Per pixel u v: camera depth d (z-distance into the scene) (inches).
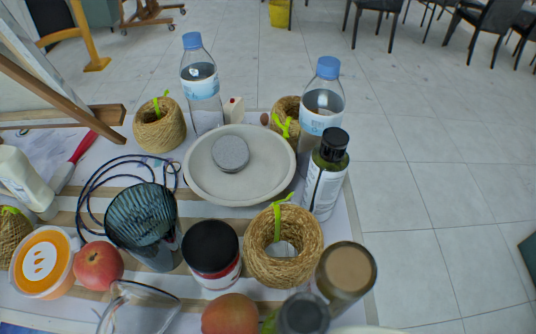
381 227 48.20
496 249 43.63
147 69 86.75
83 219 15.95
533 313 34.55
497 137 65.51
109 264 11.94
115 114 18.60
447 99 76.74
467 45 110.93
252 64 86.77
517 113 74.43
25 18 87.78
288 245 15.06
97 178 18.00
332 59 12.43
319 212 15.15
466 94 79.64
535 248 38.80
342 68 85.97
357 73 84.15
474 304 37.39
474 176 55.94
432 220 48.74
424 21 128.42
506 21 79.46
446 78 85.90
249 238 12.67
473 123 69.23
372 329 7.10
